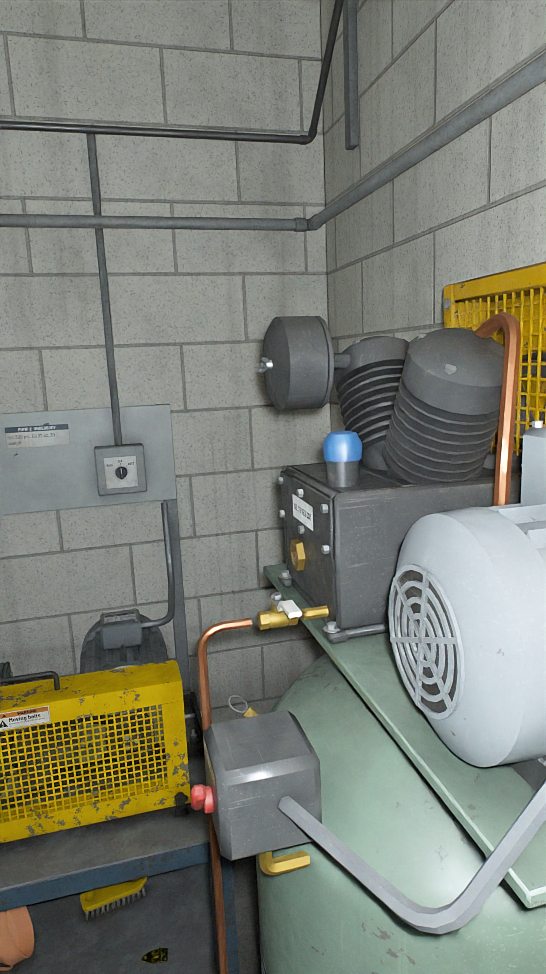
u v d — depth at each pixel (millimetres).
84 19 1724
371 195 1665
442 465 717
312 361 805
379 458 836
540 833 425
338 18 1628
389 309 1622
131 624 1733
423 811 568
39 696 1414
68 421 1838
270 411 2052
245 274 1956
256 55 1855
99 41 1743
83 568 1982
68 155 1772
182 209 1875
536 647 398
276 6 1846
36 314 1821
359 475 799
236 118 1870
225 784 522
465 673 426
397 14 1447
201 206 1887
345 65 1689
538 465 497
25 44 1699
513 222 1117
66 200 1790
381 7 1518
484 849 422
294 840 547
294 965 650
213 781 541
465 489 731
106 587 2012
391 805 581
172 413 1971
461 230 1276
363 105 1663
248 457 2060
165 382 1949
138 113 1799
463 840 548
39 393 1860
